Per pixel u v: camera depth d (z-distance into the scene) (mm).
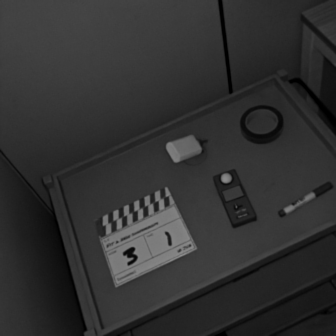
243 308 1216
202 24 1160
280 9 1222
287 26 1278
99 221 1071
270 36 1282
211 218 1028
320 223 967
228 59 1289
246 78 1374
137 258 1001
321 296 1482
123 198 1110
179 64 1231
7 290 866
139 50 1145
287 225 980
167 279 967
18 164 1279
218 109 1208
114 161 1182
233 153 1118
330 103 1642
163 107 1330
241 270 927
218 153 1127
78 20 1020
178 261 985
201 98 1364
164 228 1030
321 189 992
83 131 1280
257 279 1253
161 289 957
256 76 1384
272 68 1384
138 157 1173
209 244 993
